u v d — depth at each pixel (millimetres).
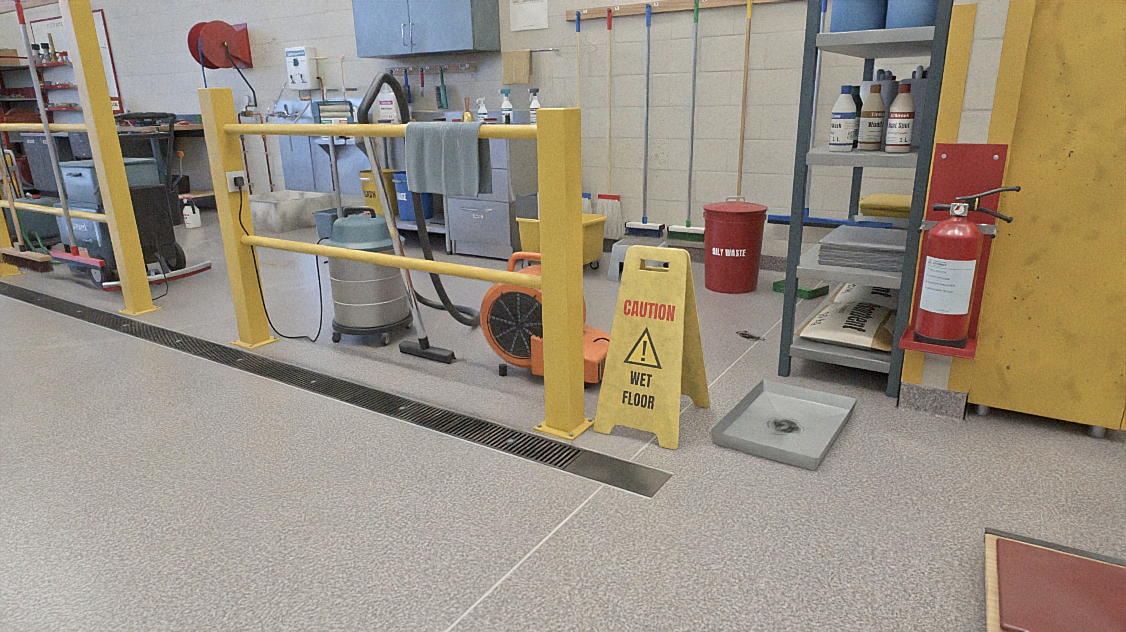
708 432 2308
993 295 2246
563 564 1668
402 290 3243
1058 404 2228
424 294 4034
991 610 1384
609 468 2097
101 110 3478
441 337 3292
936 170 2188
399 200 5387
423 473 2090
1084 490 1930
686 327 2340
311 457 2198
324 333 3384
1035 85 2044
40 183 8850
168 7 7100
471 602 1548
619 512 1873
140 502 1967
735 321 3437
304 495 1985
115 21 7693
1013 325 2238
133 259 3711
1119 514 1819
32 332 3492
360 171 5591
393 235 2757
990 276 2236
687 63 4347
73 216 3924
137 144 7305
